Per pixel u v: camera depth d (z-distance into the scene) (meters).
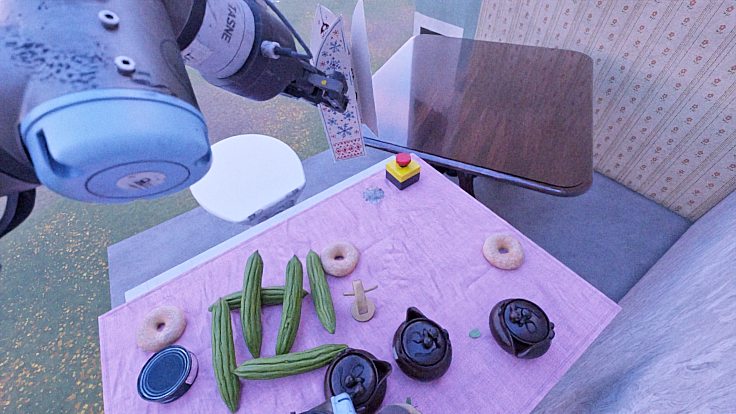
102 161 0.107
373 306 0.580
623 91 1.691
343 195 0.798
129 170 0.119
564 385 0.860
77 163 0.104
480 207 0.744
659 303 0.795
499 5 2.055
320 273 0.610
